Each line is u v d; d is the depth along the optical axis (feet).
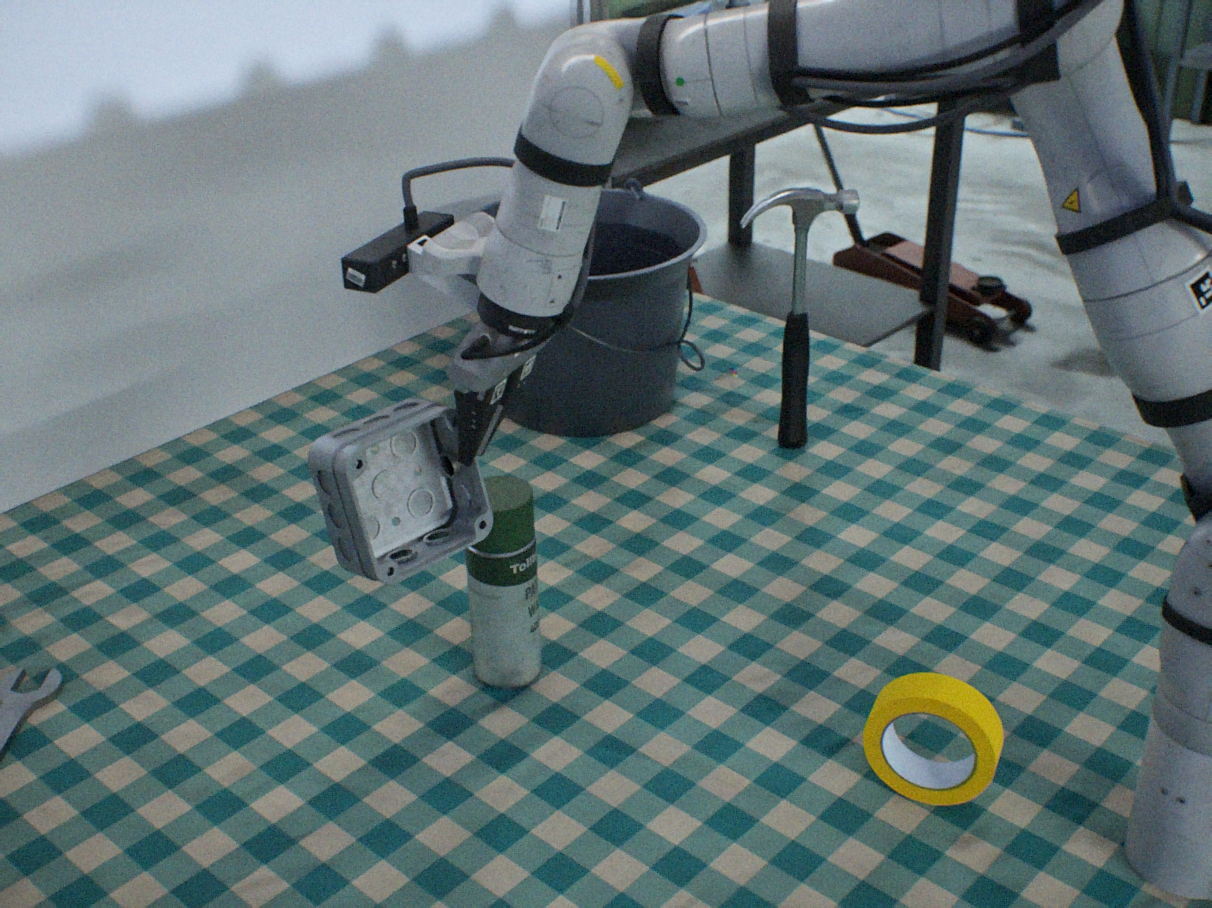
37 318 5.470
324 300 6.463
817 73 3.181
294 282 6.309
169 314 5.892
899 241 13.530
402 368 6.648
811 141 17.523
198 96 5.677
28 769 4.350
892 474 5.753
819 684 4.631
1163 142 3.186
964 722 3.982
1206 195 15.677
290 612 5.019
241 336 6.191
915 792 4.157
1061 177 3.386
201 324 6.022
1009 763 4.298
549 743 4.411
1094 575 5.128
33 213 5.327
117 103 5.435
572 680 4.671
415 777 4.291
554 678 4.681
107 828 4.131
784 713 4.512
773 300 11.727
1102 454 5.861
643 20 3.435
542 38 6.943
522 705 4.567
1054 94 3.375
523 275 3.610
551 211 3.515
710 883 3.912
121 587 5.168
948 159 11.025
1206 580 3.423
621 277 5.602
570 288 3.698
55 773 4.333
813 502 5.582
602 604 5.028
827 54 3.231
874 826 4.085
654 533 5.413
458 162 3.810
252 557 5.320
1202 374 3.333
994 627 4.875
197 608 5.049
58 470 5.741
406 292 6.811
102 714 4.565
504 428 6.137
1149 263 3.249
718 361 6.654
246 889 3.922
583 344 5.807
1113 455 5.852
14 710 4.537
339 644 4.857
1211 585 3.419
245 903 3.879
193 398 6.109
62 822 4.155
